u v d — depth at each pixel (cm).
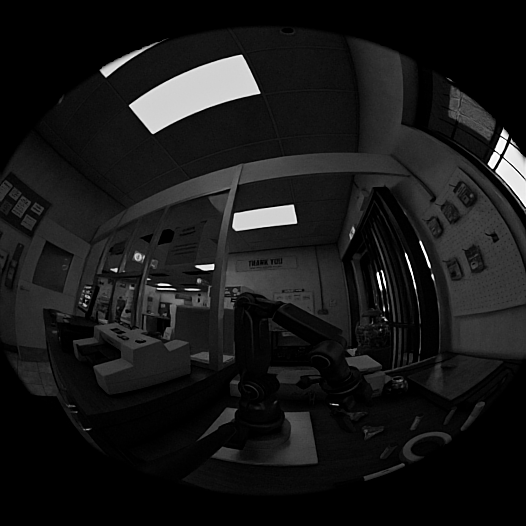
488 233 20.0
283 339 296.9
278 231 312.8
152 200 114.8
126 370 17.9
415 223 77.7
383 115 47.9
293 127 103.9
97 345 24.1
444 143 25.9
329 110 76.9
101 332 27.1
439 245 55.5
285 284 349.6
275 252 390.3
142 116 61.2
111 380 12.9
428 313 53.9
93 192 130.3
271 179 82.6
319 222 278.0
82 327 25.6
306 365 229.0
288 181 184.1
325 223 280.2
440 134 24.3
